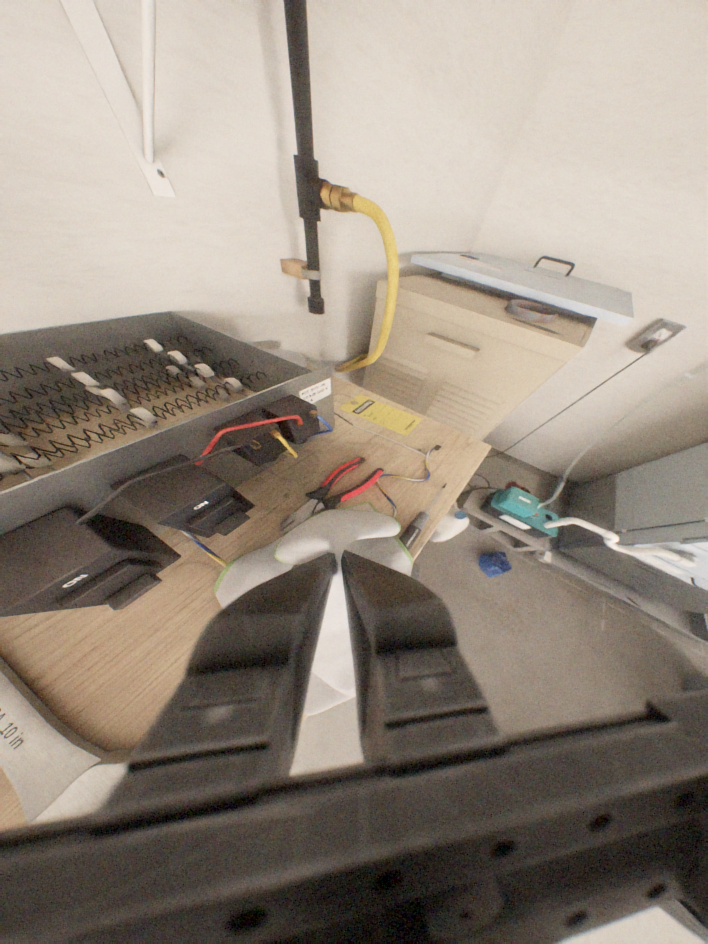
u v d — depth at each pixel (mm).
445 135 483
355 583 78
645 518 878
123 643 186
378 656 50
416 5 318
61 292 261
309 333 571
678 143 559
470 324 463
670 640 973
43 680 168
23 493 135
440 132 470
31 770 138
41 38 177
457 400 618
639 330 829
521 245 814
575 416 1169
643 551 774
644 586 1008
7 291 237
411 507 308
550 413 1221
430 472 353
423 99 405
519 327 426
